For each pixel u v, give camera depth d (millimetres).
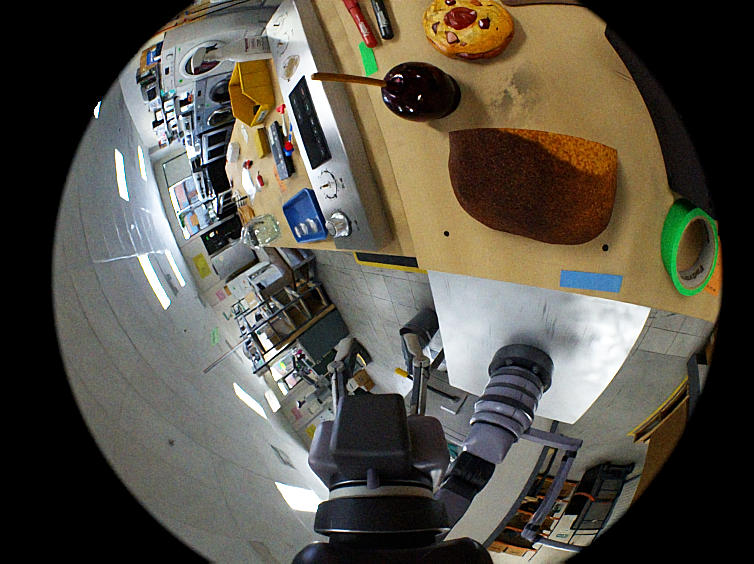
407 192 295
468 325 561
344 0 97
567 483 1451
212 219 5855
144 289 1700
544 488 1725
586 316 294
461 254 291
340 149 317
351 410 56
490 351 550
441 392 1068
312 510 1572
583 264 168
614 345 250
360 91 268
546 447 499
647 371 479
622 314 222
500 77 121
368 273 2223
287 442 3719
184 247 5332
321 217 539
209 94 1068
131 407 448
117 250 1055
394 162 278
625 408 645
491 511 358
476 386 692
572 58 51
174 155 4038
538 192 115
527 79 105
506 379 412
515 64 100
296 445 4058
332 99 272
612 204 86
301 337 3060
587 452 1072
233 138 812
